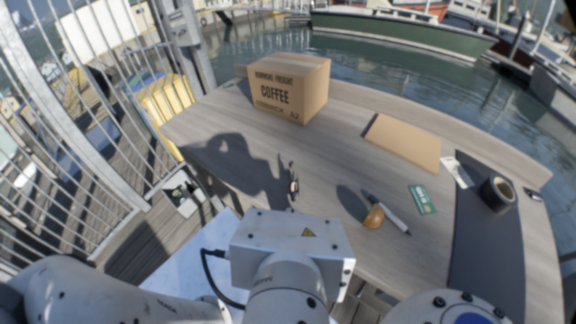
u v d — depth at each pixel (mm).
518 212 292
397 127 564
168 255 1180
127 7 789
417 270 288
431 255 300
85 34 653
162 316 147
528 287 177
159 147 2114
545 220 244
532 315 138
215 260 386
